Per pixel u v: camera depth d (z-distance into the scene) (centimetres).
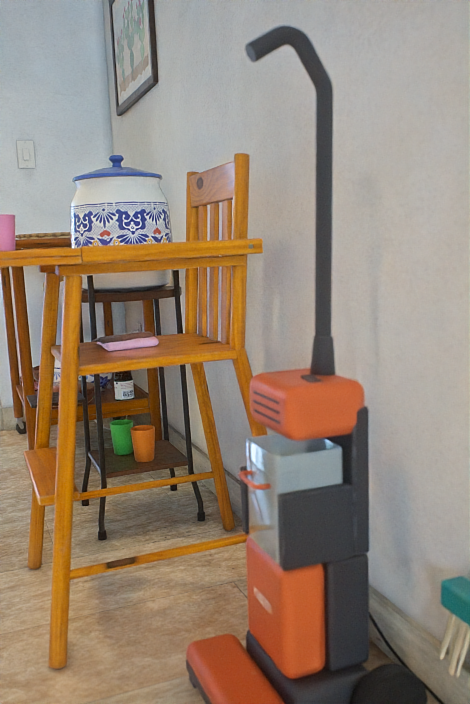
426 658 119.4
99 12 308.4
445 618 115.7
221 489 187.7
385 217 120.5
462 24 98.2
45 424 166.7
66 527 131.0
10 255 122.4
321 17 134.0
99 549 184.2
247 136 172.8
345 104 129.0
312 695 106.3
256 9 160.7
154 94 245.7
